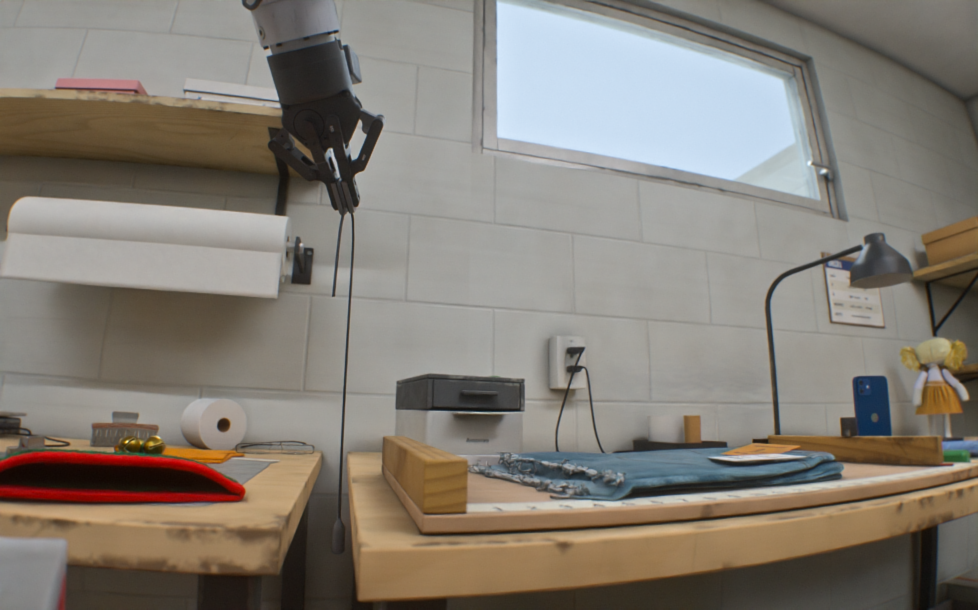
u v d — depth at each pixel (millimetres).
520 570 295
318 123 487
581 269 1196
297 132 491
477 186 1175
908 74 1781
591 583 303
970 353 1535
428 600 307
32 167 947
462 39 1251
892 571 1262
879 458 558
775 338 1300
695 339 1235
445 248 1126
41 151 931
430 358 1069
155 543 294
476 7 1319
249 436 955
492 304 1126
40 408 870
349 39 1176
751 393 1246
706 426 1195
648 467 416
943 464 473
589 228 1224
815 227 1423
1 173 928
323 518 957
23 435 824
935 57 1684
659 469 408
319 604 923
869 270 908
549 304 1158
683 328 1233
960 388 1165
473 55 1284
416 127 1169
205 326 975
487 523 315
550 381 1114
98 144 919
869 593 1227
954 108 1852
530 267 1166
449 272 1117
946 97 1849
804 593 1174
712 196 1341
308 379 1003
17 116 800
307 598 920
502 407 783
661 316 1224
